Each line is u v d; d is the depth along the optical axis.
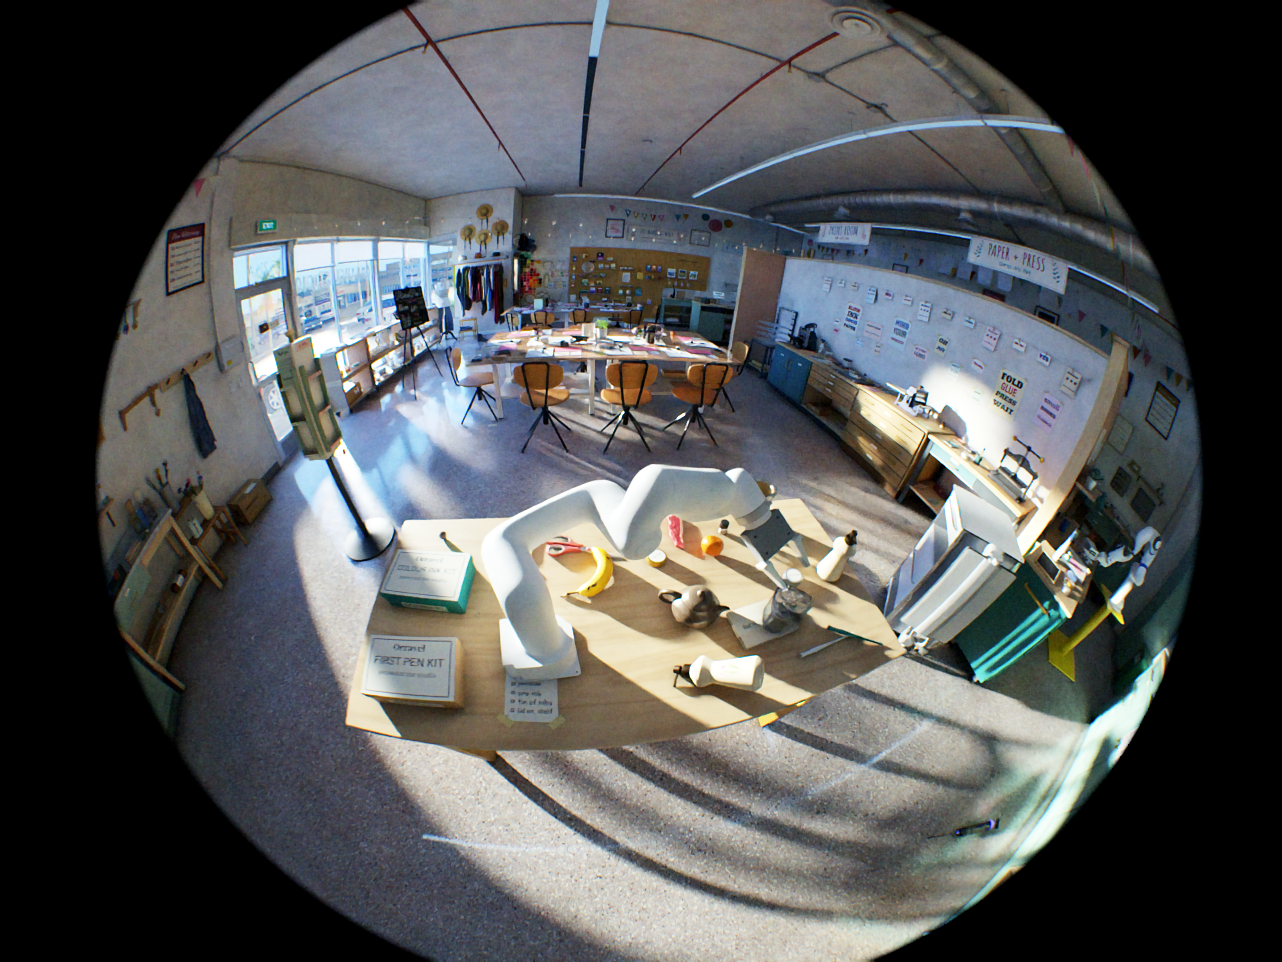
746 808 0.811
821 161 2.483
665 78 1.276
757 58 0.797
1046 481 1.367
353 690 0.421
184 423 0.770
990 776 0.549
